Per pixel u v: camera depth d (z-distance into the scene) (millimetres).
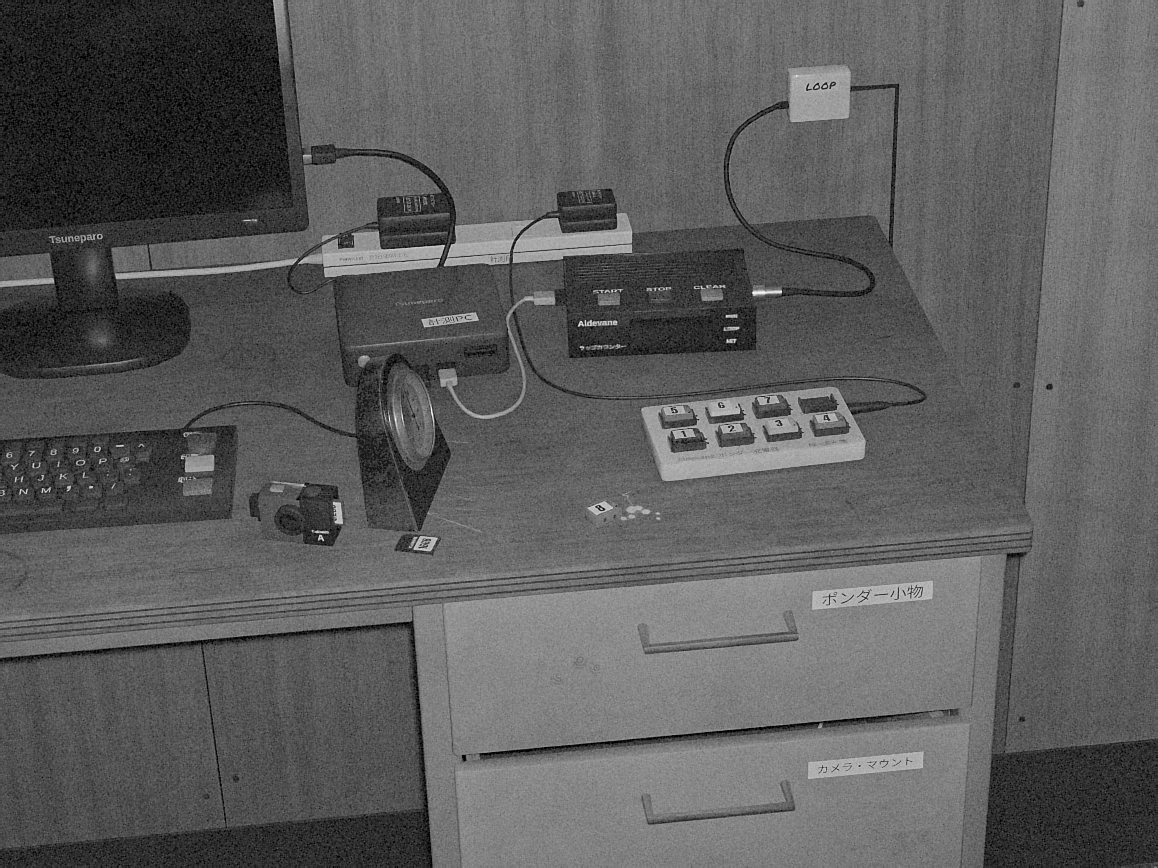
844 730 2031
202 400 2139
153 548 1932
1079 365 2553
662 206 2402
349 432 2083
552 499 1978
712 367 2164
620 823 2044
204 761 2687
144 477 1997
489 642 1933
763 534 1924
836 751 2031
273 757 2695
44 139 2172
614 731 1993
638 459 2029
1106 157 2431
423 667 1953
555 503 1973
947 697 2015
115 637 1911
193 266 2372
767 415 2040
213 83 2173
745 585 1933
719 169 2389
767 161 2390
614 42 2308
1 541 1947
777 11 2311
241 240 2369
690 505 1964
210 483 1980
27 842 2716
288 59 2174
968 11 2333
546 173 2370
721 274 2218
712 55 2326
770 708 2000
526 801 2020
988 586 1976
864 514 1945
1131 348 2550
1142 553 2689
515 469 2021
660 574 1904
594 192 2359
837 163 2400
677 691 1980
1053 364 2549
